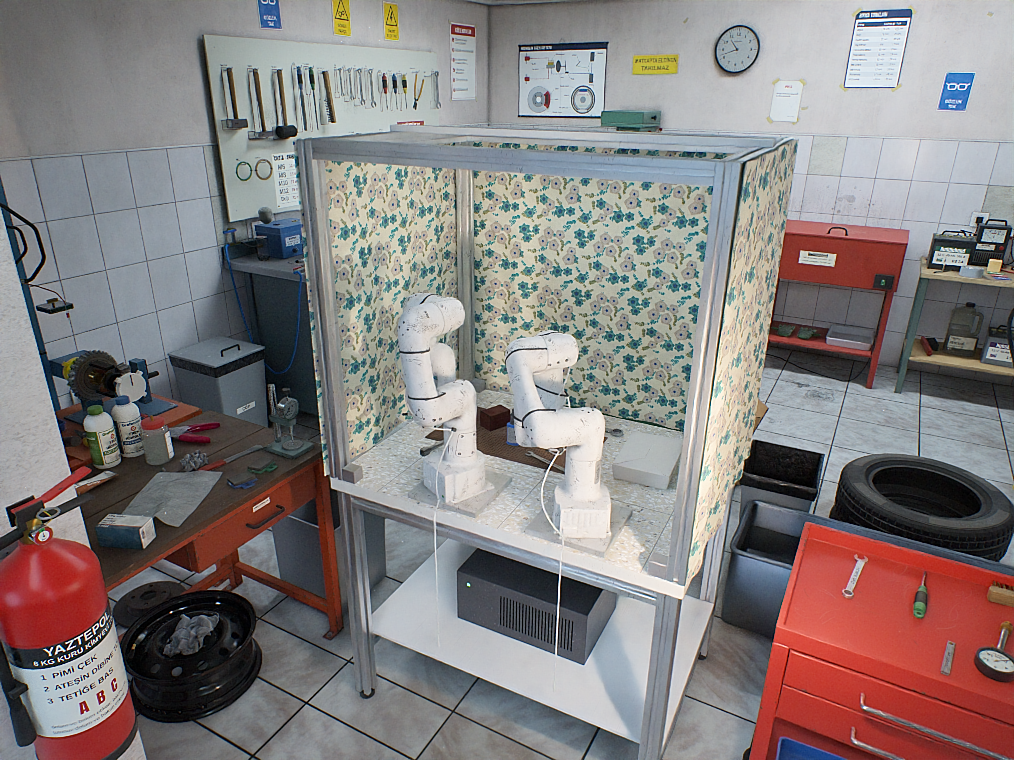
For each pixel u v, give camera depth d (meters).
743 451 1.812
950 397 4.254
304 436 3.714
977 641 1.340
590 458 1.540
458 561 2.371
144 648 2.122
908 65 4.128
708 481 1.392
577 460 1.547
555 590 1.974
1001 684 1.244
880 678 1.258
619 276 2.033
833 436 3.768
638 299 2.034
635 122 4.615
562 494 1.601
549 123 5.311
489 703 2.117
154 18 3.034
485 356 2.339
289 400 2.041
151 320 3.305
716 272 1.207
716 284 1.206
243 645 2.106
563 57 5.086
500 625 2.045
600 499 1.583
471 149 1.331
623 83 4.949
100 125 2.922
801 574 1.521
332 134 4.049
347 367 1.837
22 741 1.110
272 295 3.557
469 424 1.682
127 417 2.016
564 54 5.077
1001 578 1.468
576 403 2.253
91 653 1.116
